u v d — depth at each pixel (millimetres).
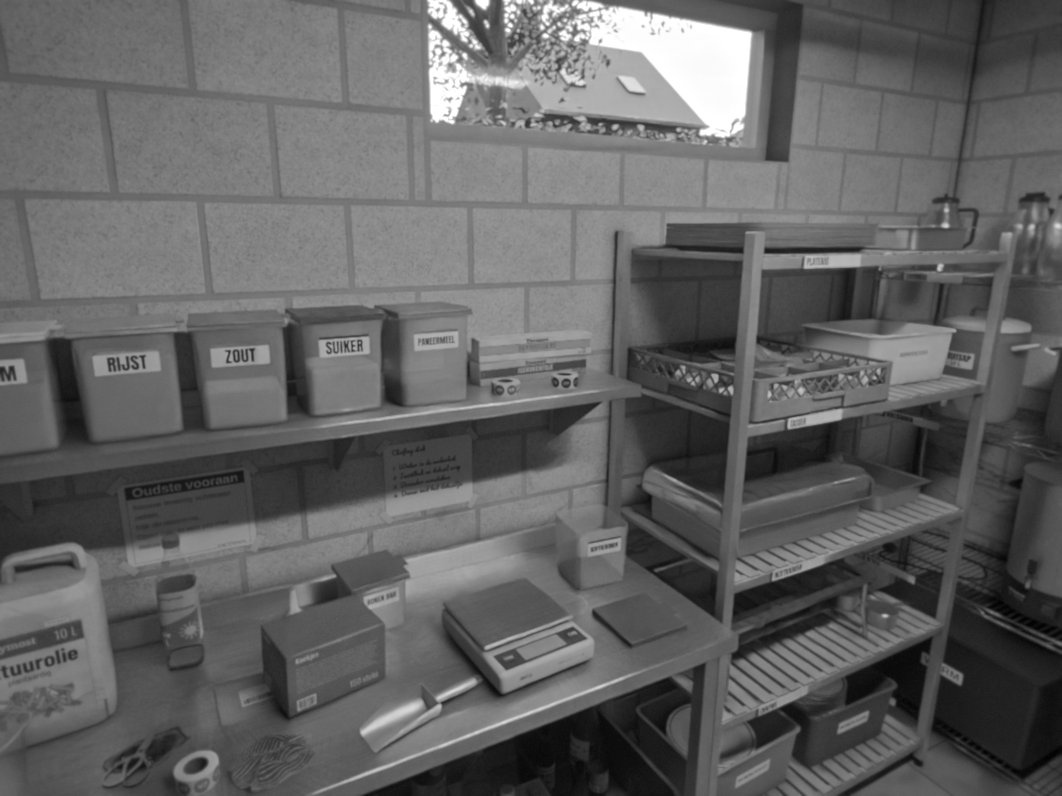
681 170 1918
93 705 1221
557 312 1823
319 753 1171
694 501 1761
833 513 1887
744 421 1522
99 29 1232
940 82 2363
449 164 1595
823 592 1939
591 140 1871
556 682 1358
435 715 1236
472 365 1649
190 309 1400
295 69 1397
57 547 1217
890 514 2025
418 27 1495
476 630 1405
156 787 1098
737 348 1496
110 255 1314
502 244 1704
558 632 1425
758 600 2292
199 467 1475
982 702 2210
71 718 1207
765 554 1770
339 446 1536
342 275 1532
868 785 2228
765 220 2111
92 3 1219
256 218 1423
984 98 2412
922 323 2618
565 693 1326
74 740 1198
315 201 1473
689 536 1835
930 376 1988
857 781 2117
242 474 1519
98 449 1156
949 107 2414
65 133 1241
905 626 2146
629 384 1659
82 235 1286
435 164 1579
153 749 1177
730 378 1646
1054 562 2018
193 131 1335
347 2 1417
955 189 2539
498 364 1638
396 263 1586
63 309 1297
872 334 2026
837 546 1816
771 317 2215
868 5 2121
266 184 1418
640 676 1394
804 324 2071
